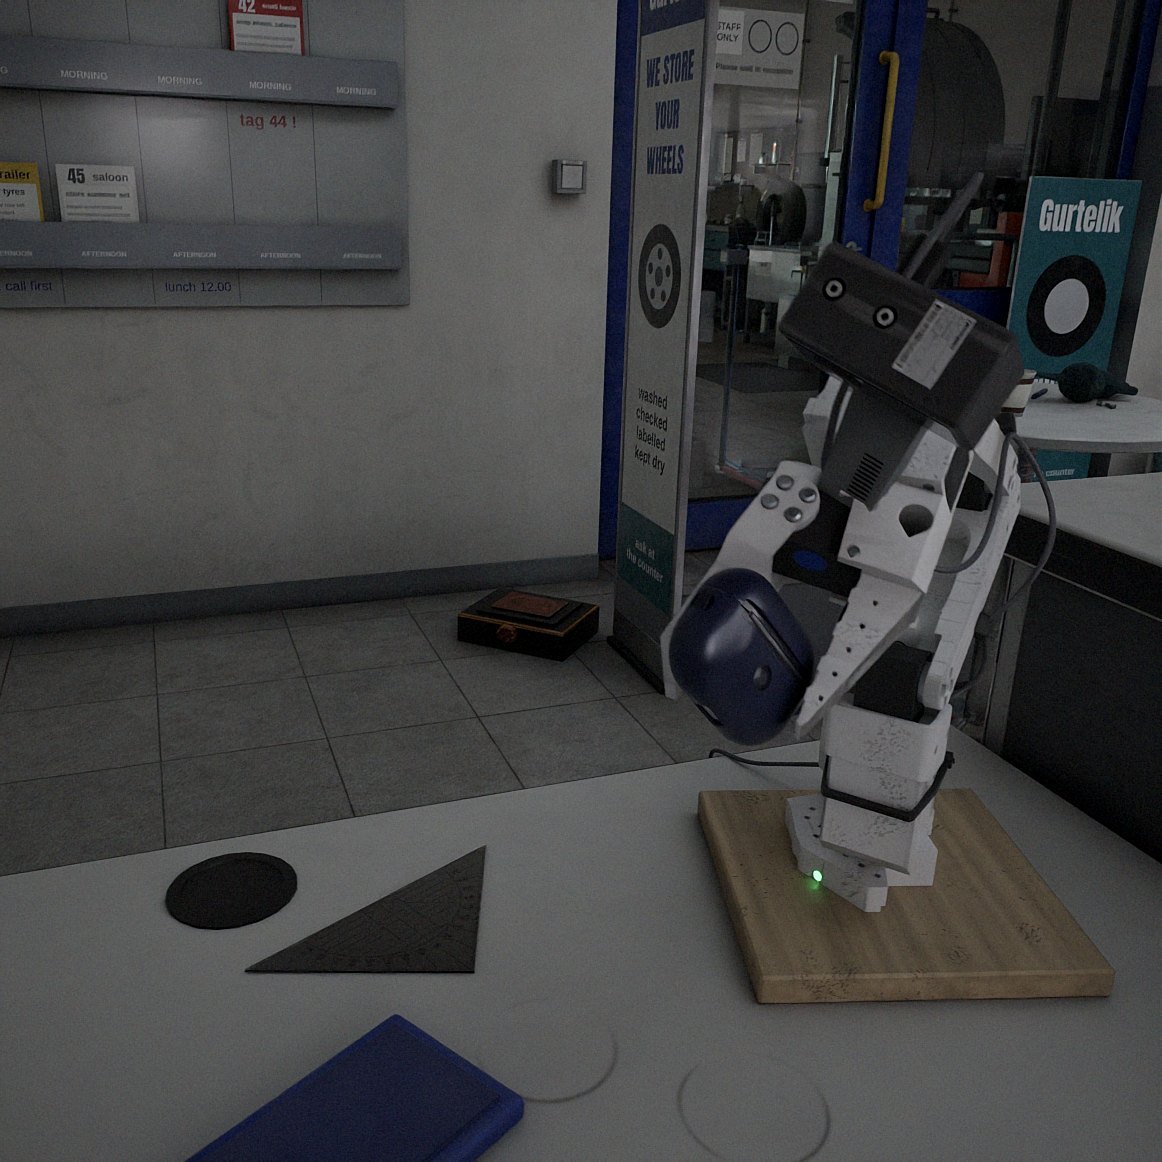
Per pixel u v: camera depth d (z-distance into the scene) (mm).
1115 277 3719
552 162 2926
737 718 376
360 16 2643
